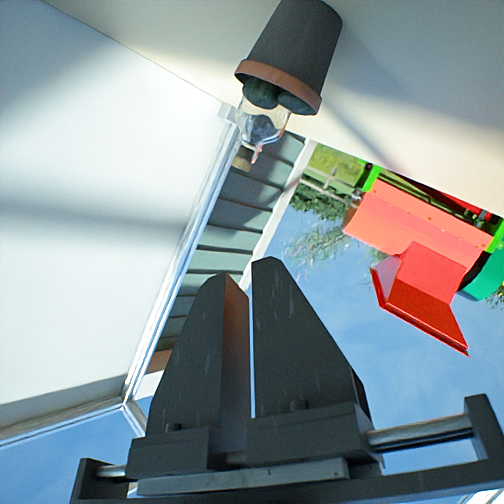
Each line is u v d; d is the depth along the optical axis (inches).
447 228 65.99
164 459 4.13
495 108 7.24
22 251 25.51
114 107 25.09
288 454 3.51
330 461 3.53
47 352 31.94
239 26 9.87
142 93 26.07
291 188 63.02
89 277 31.27
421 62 6.94
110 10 14.50
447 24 5.22
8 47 18.62
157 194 32.10
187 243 36.21
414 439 3.45
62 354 33.41
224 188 52.07
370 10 5.93
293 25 6.43
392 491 3.06
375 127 14.48
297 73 6.60
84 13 17.47
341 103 13.29
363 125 15.18
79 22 20.56
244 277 67.19
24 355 30.19
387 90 9.53
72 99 22.72
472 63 5.97
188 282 57.14
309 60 6.60
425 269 69.02
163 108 28.01
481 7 4.43
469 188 17.13
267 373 4.53
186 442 4.15
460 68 6.37
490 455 2.87
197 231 36.69
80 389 37.77
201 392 4.83
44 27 19.37
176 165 31.96
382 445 3.57
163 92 27.26
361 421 3.62
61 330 31.90
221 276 6.21
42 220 25.48
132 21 14.94
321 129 21.64
